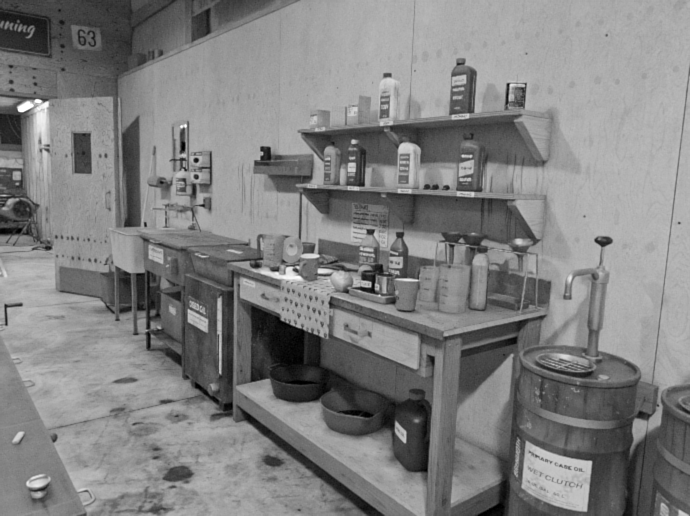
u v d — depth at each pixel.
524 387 1.733
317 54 3.195
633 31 1.796
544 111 2.066
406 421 2.168
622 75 1.832
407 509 1.955
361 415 2.670
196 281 3.326
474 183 2.152
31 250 9.179
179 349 3.786
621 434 1.614
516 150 2.172
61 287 6.129
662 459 1.442
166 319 4.102
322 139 3.099
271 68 3.612
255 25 3.747
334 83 3.082
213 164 4.406
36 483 1.349
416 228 2.636
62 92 6.007
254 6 4.110
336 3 3.027
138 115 5.813
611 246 1.893
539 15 2.060
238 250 3.399
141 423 2.987
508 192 2.213
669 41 1.713
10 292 6.039
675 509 1.386
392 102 2.496
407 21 2.604
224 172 4.255
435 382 1.810
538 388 1.667
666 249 1.754
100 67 6.209
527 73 2.114
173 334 4.002
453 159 2.430
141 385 3.522
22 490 1.386
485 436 2.376
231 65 4.061
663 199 1.752
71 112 5.766
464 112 2.165
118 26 6.269
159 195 5.442
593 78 1.910
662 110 1.740
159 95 5.284
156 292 5.221
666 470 1.420
